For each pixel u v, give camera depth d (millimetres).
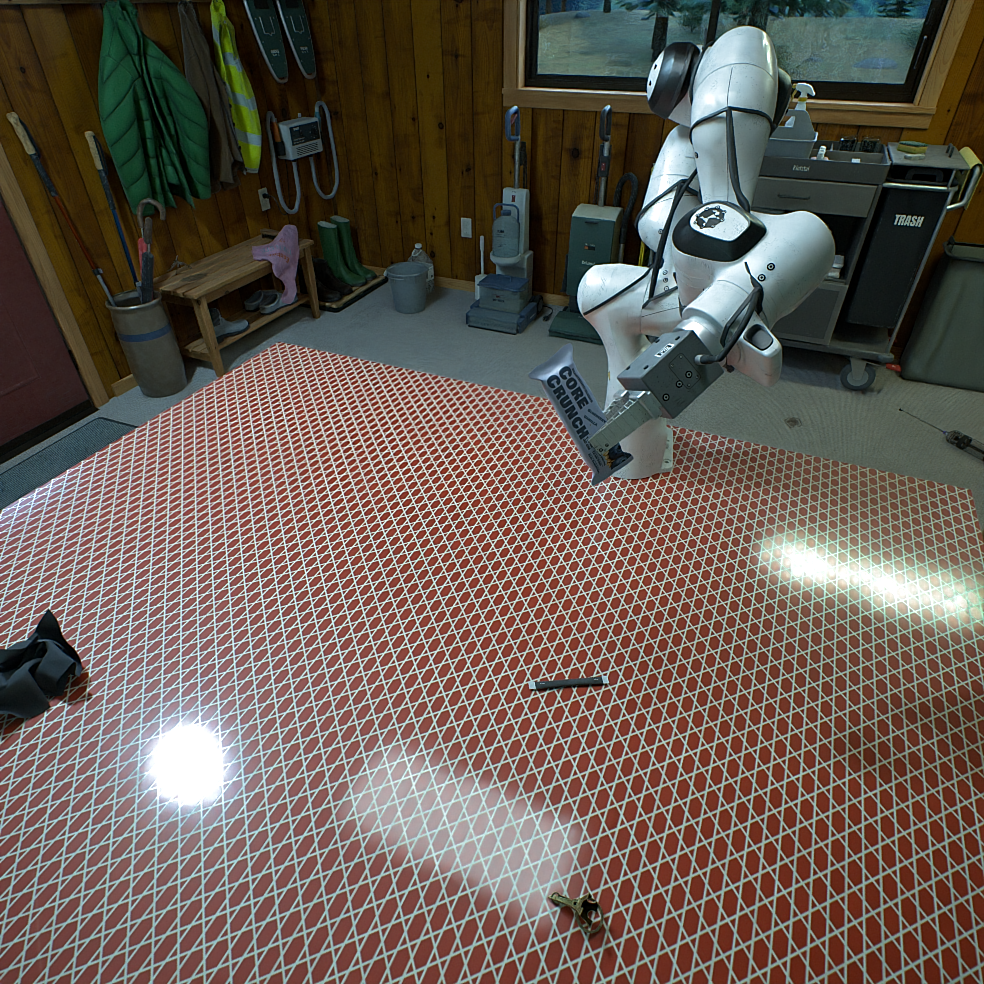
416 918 660
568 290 3585
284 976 621
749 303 703
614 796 759
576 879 688
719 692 872
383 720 841
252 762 795
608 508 1185
